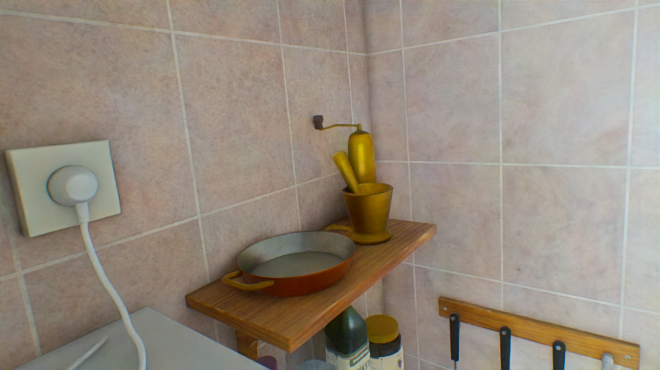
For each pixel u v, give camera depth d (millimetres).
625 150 613
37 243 378
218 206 550
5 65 353
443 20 748
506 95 705
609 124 620
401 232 686
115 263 438
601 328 681
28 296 373
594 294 678
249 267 558
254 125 600
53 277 389
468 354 849
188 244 513
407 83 818
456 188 795
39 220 359
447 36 749
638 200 615
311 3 701
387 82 846
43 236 381
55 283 391
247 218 595
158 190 477
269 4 617
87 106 409
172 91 487
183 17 496
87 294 415
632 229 627
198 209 524
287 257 602
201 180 526
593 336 680
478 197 771
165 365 351
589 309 687
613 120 616
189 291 517
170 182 489
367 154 724
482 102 732
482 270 794
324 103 743
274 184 640
